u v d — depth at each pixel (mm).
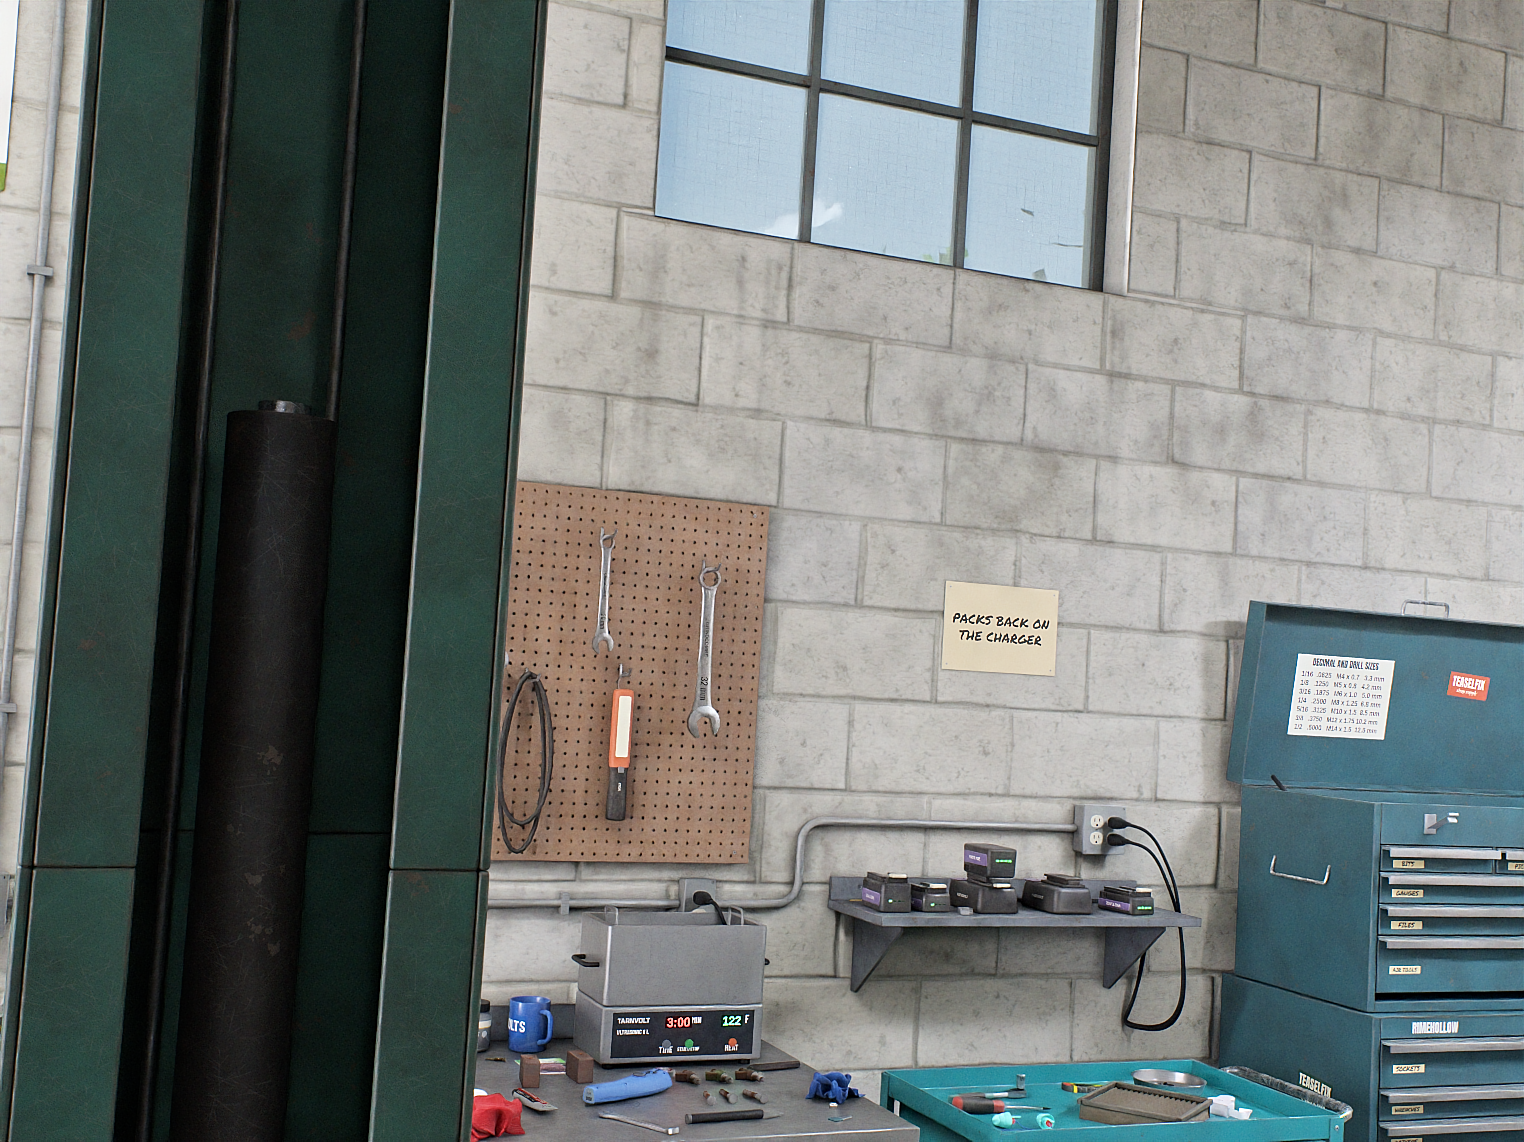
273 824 1110
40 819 1004
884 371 3844
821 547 3770
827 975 3746
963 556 3909
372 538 1297
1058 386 4022
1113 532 4070
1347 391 4358
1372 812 3694
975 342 3938
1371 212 4405
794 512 3750
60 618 1011
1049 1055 3959
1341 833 3775
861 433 3817
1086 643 4031
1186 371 4166
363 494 1296
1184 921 3803
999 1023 3910
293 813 1122
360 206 1301
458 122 1113
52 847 1006
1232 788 4185
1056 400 4019
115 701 1021
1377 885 3686
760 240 3734
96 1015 1013
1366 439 4378
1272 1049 3910
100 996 1014
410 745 1089
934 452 3888
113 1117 1016
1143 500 4106
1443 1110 3698
